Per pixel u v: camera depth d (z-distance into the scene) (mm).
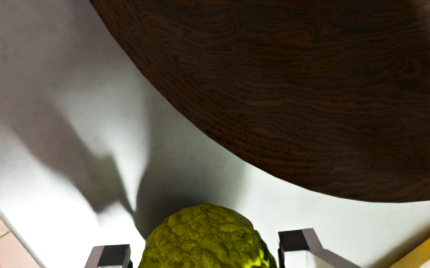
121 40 103
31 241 181
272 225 217
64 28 163
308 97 152
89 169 180
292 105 144
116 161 183
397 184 141
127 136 182
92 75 171
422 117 165
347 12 177
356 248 238
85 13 164
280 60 153
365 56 174
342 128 150
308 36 166
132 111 180
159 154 188
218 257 154
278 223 218
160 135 186
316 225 226
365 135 152
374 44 177
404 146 153
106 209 187
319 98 154
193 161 194
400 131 158
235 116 117
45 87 167
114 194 187
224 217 170
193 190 198
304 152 128
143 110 181
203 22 132
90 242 189
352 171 134
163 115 184
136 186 189
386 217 239
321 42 168
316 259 153
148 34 104
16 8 156
